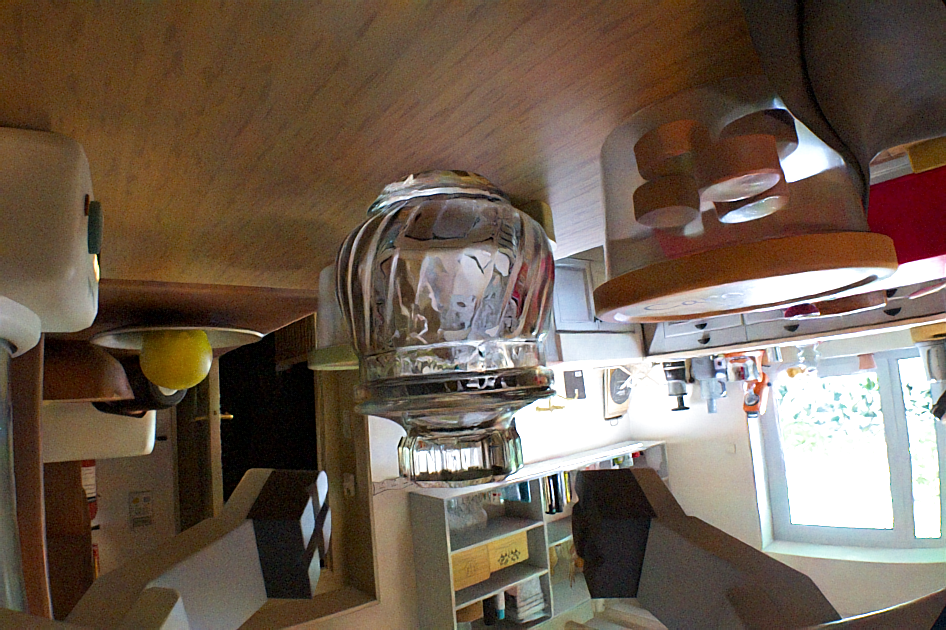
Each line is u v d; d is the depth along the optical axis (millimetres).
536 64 130
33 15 91
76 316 163
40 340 292
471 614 2676
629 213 259
